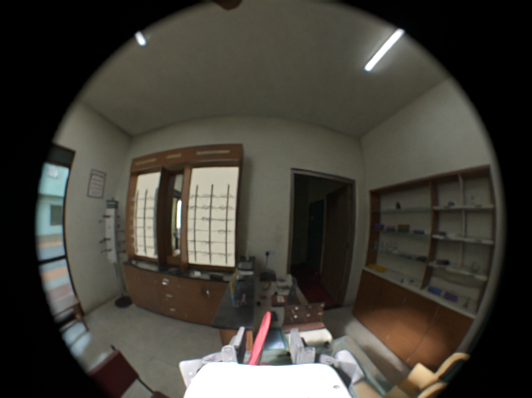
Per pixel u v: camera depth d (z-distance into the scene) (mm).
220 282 1366
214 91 1060
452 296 352
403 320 760
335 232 2504
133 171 1239
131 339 677
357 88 838
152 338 870
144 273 1243
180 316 1321
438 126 427
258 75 888
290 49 528
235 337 120
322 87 983
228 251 1653
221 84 965
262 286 1342
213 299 1364
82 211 661
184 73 650
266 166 1704
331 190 3093
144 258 1499
